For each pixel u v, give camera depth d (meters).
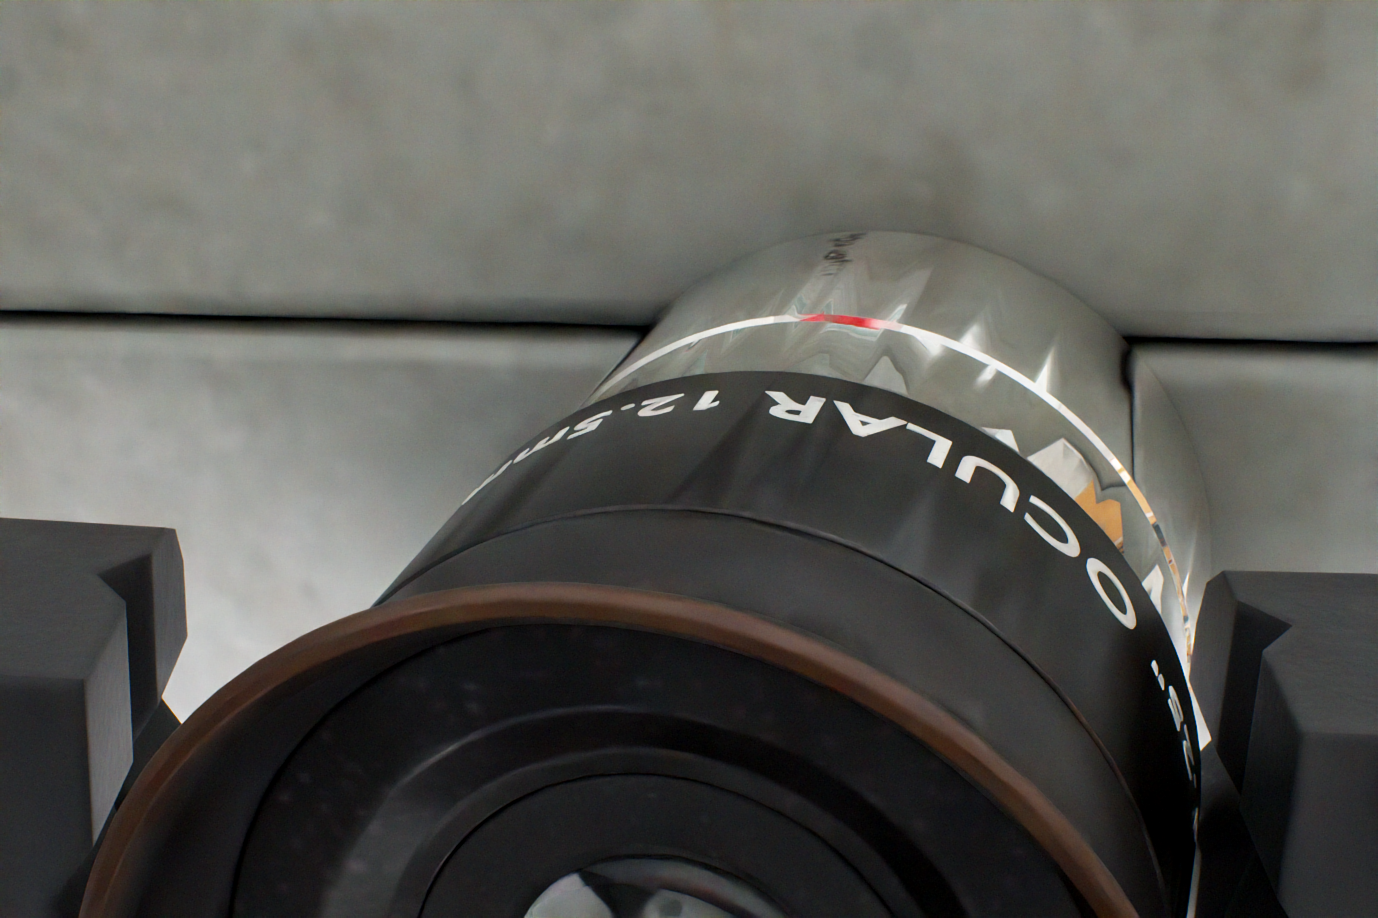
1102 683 0.088
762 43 0.120
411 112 0.126
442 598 0.076
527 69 0.123
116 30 0.128
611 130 0.123
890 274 0.115
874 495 0.089
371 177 0.127
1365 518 0.121
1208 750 0.106
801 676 0.075
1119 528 0.104
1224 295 0.119
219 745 0.081
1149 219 0.118
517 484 0.094
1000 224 0.120
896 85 0.119
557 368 0.129
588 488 0.089
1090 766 0.083
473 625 0.077
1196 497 0.118
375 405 0.132
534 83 0.124
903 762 0.080
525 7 0.122
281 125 0.128
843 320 0.109
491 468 0.132
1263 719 0.092
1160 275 0.119
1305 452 0.120
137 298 0.134
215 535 0.137
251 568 0.137
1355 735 0.087
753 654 0.074
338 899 0.088
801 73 0.120
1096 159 0.118
